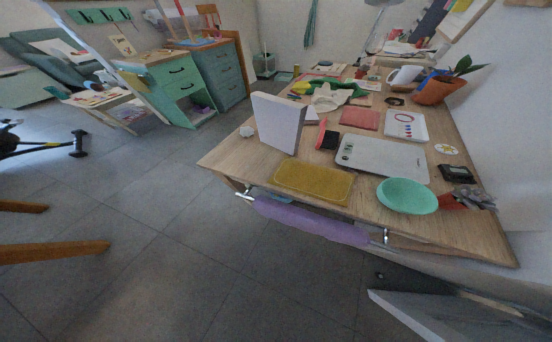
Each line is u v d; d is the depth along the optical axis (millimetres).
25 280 778
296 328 650
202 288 745
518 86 373
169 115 1539
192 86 1319
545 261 222
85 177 1227
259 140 463
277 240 886
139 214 1007
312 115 513
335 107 590
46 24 2109
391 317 667
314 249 851
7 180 1220
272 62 2659
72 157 1388
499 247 259
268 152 427
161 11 1087
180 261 823
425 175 344
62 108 2031
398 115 540
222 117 1811
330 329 646
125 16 1041
